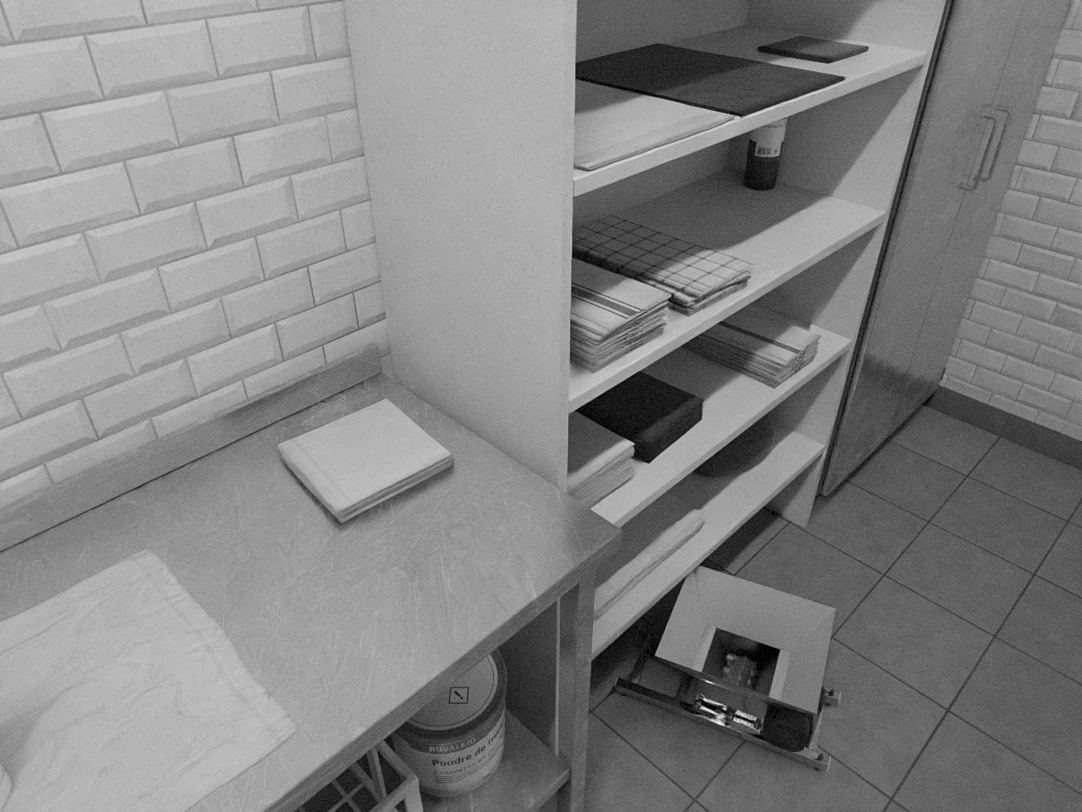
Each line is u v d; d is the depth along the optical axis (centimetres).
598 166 101.0
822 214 177.3
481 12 94.5
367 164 126.1
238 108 109.1
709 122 116.2
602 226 160.9
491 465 123.9
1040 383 256.6
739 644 189.4
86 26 92.5
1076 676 193.8
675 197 186.2
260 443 128.6
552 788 141.3
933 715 185.2
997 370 264.7
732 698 176.3
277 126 114.1
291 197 120.3
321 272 129.7
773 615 184.5
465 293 121.4
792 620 183.0
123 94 98.2
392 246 131.0
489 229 110.7
